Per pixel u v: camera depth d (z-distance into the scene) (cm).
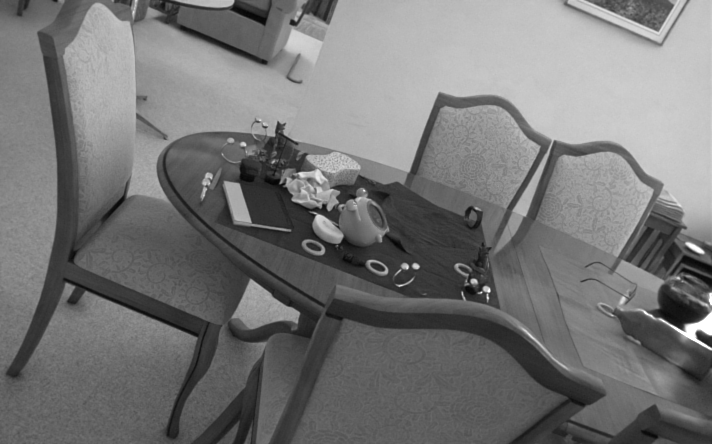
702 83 341.5
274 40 517.3
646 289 206.8
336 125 368.9
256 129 403.9
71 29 143.7
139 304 165.4
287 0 503.4
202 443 176.2
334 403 110.6
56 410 176.9
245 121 408.4
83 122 150.1
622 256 240.9
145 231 172.9
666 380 159.4
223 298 165.4
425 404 107.5
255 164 165.7
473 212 208.5
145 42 465.6
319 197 170.2
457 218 198.7
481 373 99.9
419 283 154.2
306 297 132.2
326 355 103.2
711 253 362.3
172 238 174.4
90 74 149.8
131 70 173.8
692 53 335.7
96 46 152.0
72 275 165.1
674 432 98.4
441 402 106.6
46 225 243.8
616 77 344.1
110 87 161.1
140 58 433.9
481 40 342.2
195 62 469.8
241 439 175.0
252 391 168.5
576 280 191.7
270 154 169.1
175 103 390.5
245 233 143.9
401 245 165.5
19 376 181.8
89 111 151.5
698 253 352.9
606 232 236.0
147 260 165.0
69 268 164.4
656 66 340.0
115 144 169.0
